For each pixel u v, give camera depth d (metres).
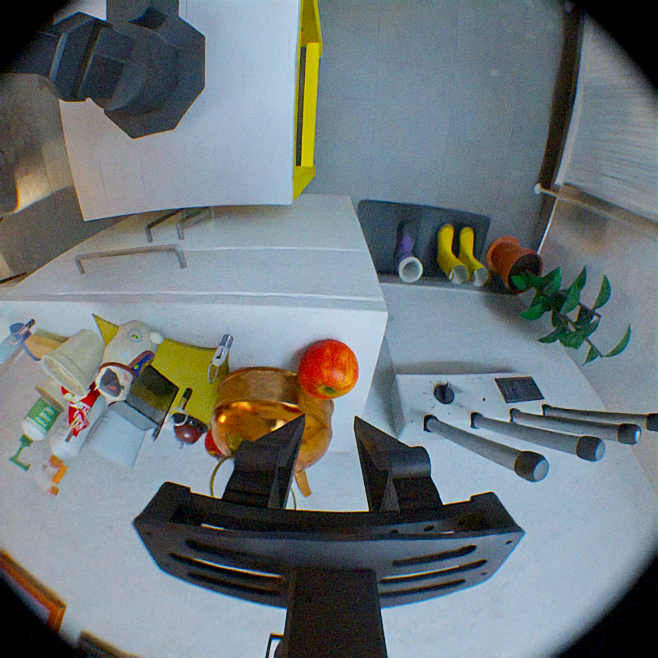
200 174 0.335
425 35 0.493
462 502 0.079
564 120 0.565
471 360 0.731
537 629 0.151
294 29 0.198
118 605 0.191
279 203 0.368
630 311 0.450
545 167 0.720
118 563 0.254
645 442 0.331
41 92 0.476
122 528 0.312
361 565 0.056
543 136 0.639
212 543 0.056
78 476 0.368
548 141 0.646
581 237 0.647
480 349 0.772
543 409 0.464
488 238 0.977
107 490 0.365
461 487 0.422
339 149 0.812
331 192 0.922
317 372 0.243
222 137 0.300
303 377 0.253
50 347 0.282
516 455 0.207
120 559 0.262
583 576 0.193
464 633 0.189
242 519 0.071
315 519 0.074
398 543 0.054
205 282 0.302
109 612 0.175
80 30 0.078
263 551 0.056
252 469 0.095
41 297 0.281
